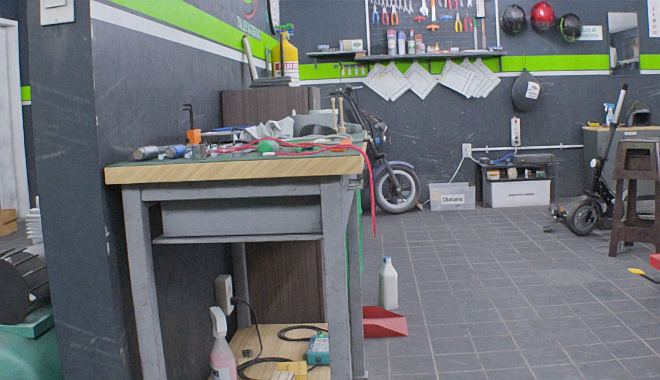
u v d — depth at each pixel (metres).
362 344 2.163
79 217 1.192
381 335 2.570
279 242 2.233
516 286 3.152
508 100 5.730
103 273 1.202
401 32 5.642
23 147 6.006
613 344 2.287
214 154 1.281
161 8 1.567
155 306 1.270
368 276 3.512
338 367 1.238
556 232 4.333
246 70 2.662
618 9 5.567
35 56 1.161
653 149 3.335
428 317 2.780
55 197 1.191
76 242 1.198
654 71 5.611
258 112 2.185
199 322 1.803
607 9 5.575
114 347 1.220
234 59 2.431
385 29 5.723
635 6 5.553
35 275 1.573
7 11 5.701
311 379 1.735
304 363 1.631
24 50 5.938
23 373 1.375
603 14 5.583
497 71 5.706
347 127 1.934
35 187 6.093
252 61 2.580
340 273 1.215
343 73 5.771
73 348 1.226
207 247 1.940
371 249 4.161
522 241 4.132
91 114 1.167
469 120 5.773
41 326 1.483
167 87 1.610
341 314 1.224
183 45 1.759
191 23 1.843
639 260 3.437
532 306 2.822
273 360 1.872
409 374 2.189
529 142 5.763
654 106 5.650
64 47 1.155
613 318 2.565
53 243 1.202
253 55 2.832
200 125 1.919
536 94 5.474
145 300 1.245
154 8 1.513
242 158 1.195
